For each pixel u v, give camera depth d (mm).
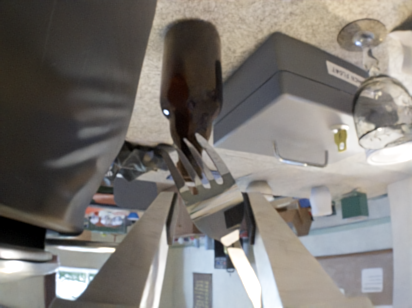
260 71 369
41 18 67
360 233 2390
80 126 99
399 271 1022
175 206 140
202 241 4785
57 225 100
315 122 385
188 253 5146
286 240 105
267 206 134
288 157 519
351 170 949
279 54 340
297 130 410
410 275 967
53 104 82
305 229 2589
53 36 74
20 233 102
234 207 142
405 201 1076
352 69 400
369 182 1126
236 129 409
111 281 82
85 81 93
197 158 155
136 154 709
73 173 106
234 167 895
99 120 110
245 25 345
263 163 861
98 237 5139
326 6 307
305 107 346
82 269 4781
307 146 469
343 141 389
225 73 442
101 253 5075
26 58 68
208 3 312
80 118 97
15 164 75
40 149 83
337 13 316
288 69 336
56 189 97
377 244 2214
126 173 870
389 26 324
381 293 2037
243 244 3837
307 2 304
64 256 4737
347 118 372
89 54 90
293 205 2709
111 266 89
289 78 331
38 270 99
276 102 336
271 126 397
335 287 77
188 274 5023
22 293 4130
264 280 98
